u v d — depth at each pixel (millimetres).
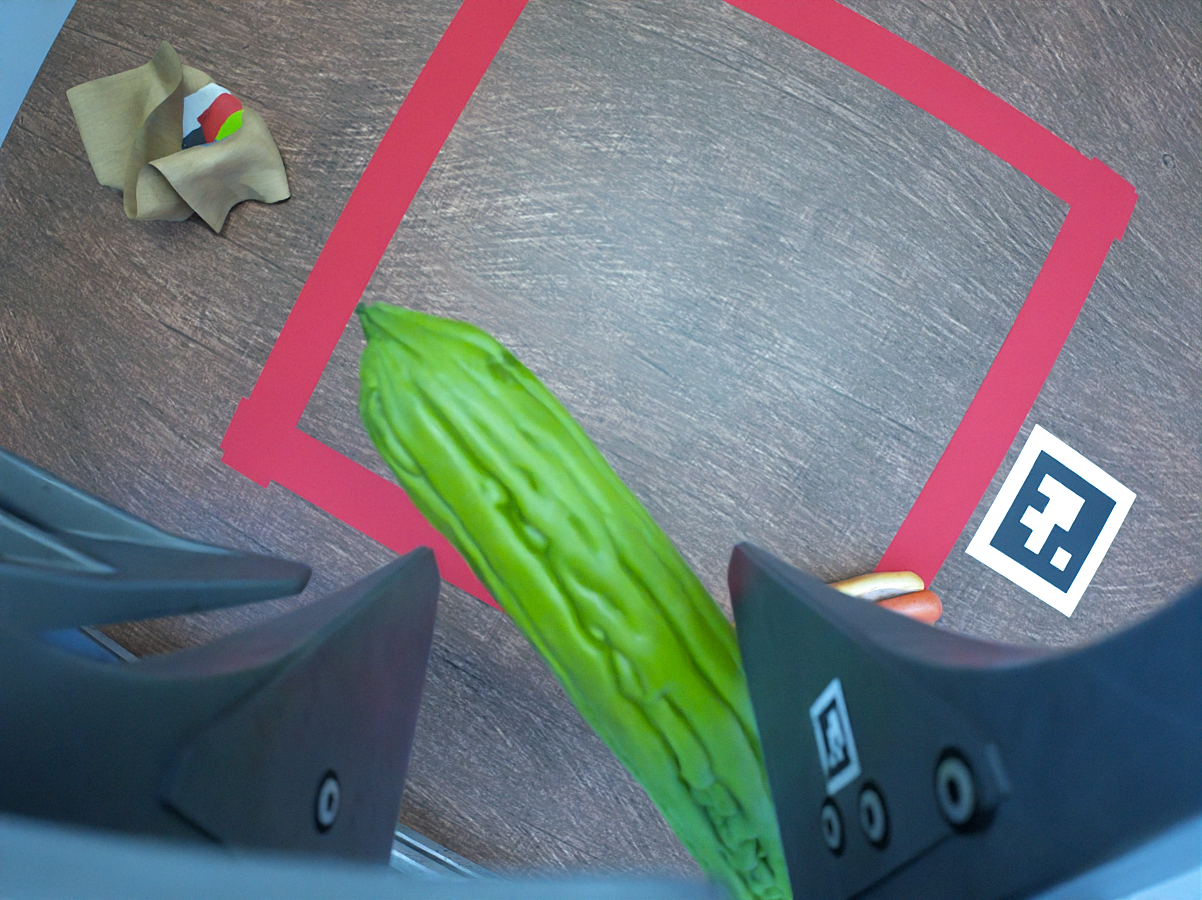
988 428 399
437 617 426
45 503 123
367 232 411
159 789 51
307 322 417
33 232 424
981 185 389
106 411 429
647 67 395
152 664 66
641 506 135
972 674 57
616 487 134
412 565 124
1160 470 394
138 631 439
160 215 372
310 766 79
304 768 77
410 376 126
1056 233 388
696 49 393
